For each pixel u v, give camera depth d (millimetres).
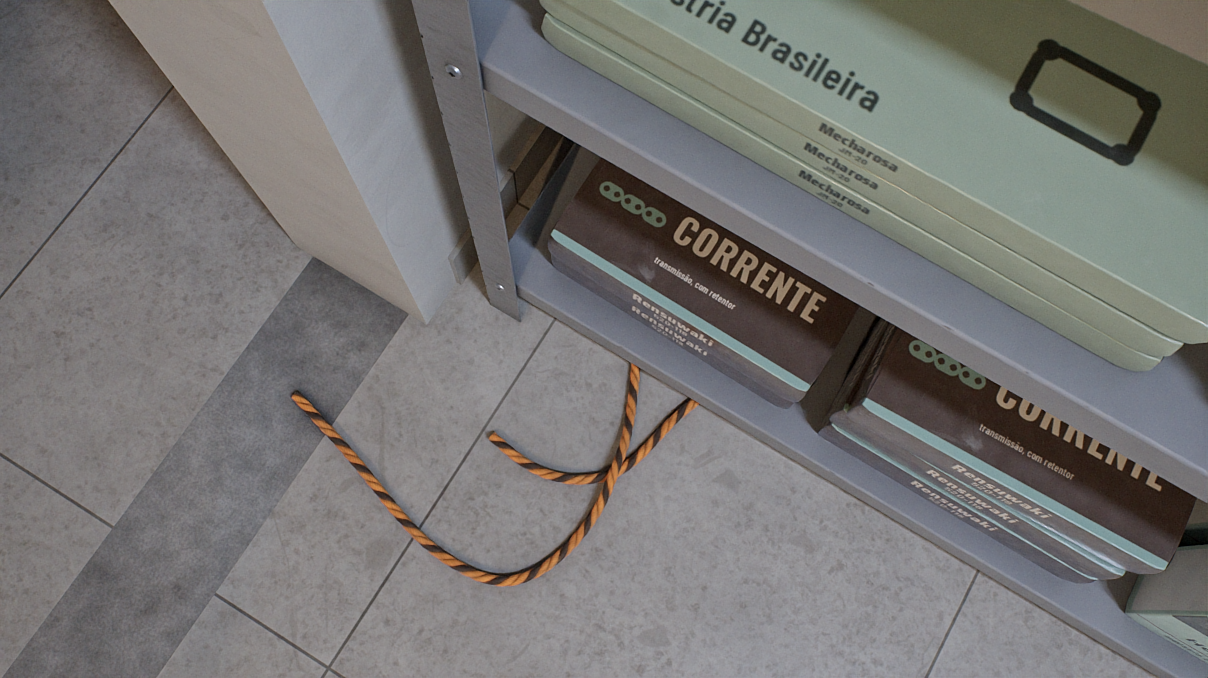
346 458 884
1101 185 411
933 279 468
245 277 931
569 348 925
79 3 997
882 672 861
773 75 418
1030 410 693
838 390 821
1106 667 869
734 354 746
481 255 792
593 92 486
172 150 960
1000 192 409
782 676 857
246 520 874
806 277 757
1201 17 433
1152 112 421
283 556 867
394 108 605
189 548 866
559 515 885
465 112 544
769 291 753
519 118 842
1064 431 690
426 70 618
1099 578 736
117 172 952
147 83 977
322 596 860
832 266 471
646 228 762
